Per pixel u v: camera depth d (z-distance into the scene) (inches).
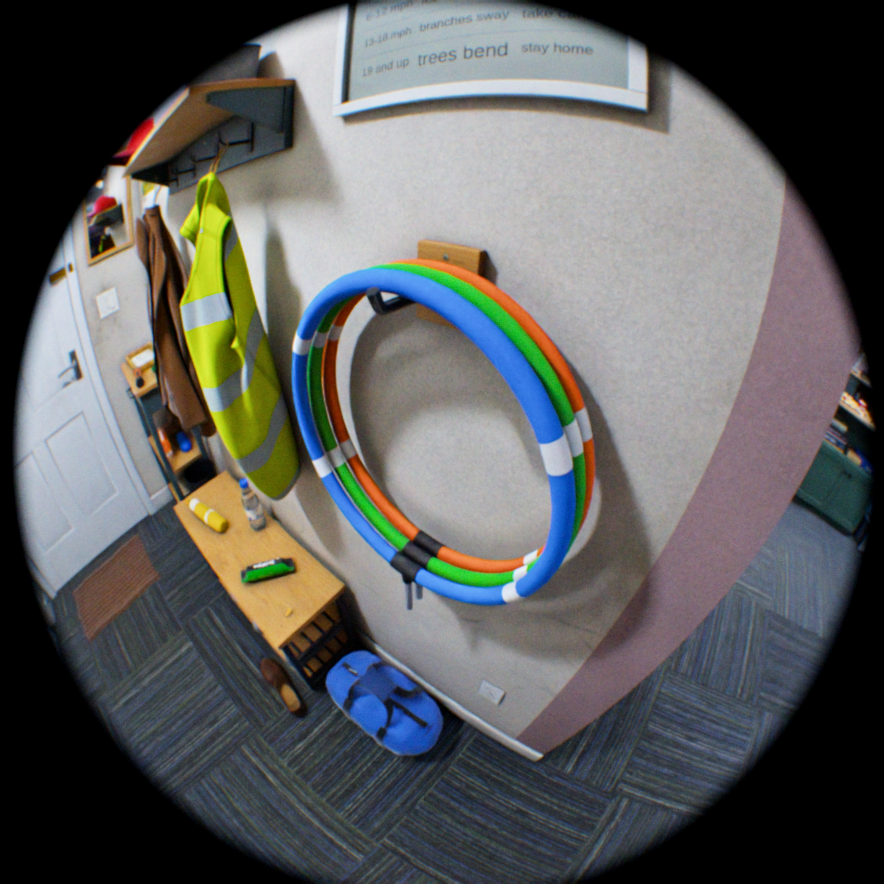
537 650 28.40
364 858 29.84
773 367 10.37
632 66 7.41
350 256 21.08
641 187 10.65
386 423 26.31
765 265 8.93
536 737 38.28
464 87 11.46
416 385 22.86
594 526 19.53
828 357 8.38
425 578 24.71
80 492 53.61
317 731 44.81
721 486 13.91
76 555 54.22
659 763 39.08
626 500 17.58
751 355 10.87
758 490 12.66
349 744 43.94
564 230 13.49
